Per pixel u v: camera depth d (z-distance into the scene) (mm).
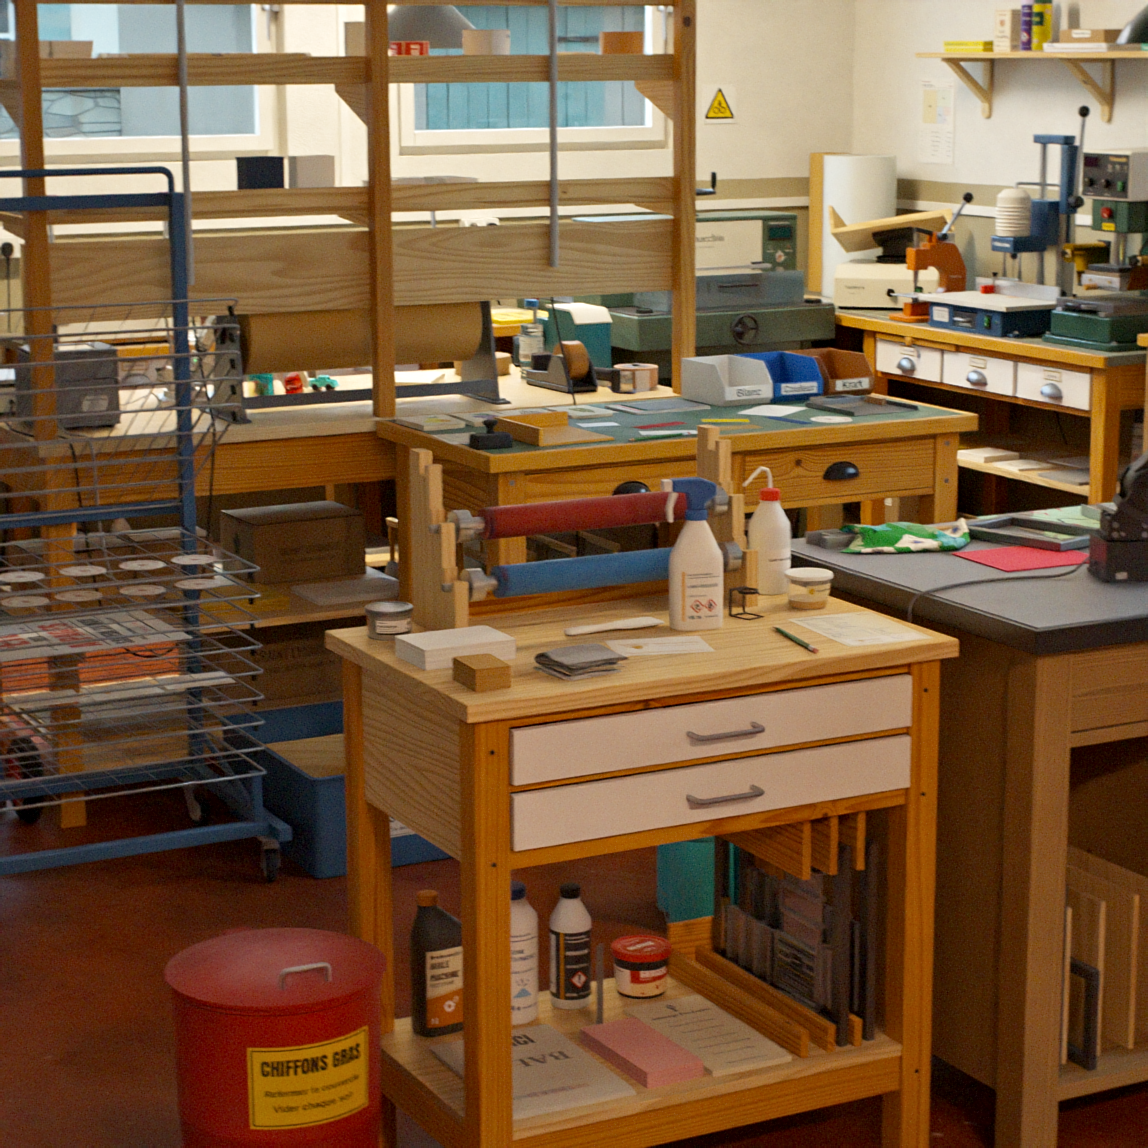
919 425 5983
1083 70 8112
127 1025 4689
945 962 4191
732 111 9261
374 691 3938
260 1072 3648
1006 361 7794
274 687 6464
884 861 4324
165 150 8366
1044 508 8707
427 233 6078
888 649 3877
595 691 3650
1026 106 8581
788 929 4157
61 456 5723
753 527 4249
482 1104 3709
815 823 3989
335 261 5982
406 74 5982
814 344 9605
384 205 5967
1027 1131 4032
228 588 6235
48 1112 4306
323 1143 3696
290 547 6422
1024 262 8673
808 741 3854
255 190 5861
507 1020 3703
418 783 3818
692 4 6248
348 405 6274
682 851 5112
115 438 5436
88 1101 4351
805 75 9379
